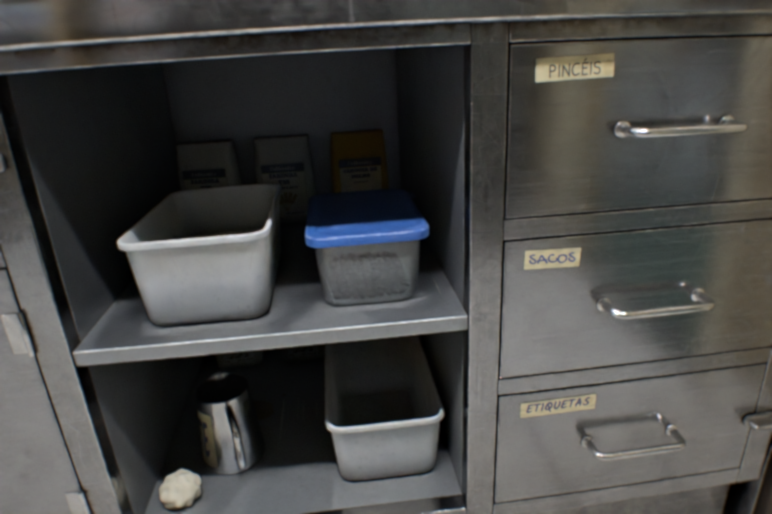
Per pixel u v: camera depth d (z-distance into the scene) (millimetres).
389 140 1168
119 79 833
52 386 627
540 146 587
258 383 1094
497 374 689
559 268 644
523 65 554
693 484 803
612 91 574
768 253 669
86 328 660
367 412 986
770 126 608
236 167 1024
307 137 1005
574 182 606
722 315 695
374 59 1105
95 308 690
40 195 579
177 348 631
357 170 1017
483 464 741
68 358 617
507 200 605
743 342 715
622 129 580
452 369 786
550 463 754
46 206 590
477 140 577
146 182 923
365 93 1128
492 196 602
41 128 591
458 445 788
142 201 896
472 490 756
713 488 883
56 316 597
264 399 1042
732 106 594
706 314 692
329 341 650
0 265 569
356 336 651
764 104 597
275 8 487
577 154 595
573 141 589
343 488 815
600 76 566
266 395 1054
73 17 471
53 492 683
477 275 635
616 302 670
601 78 567
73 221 650
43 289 584
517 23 538
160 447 877
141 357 631
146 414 830
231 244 625
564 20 542
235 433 779
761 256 670
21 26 469
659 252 651
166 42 510
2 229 556
